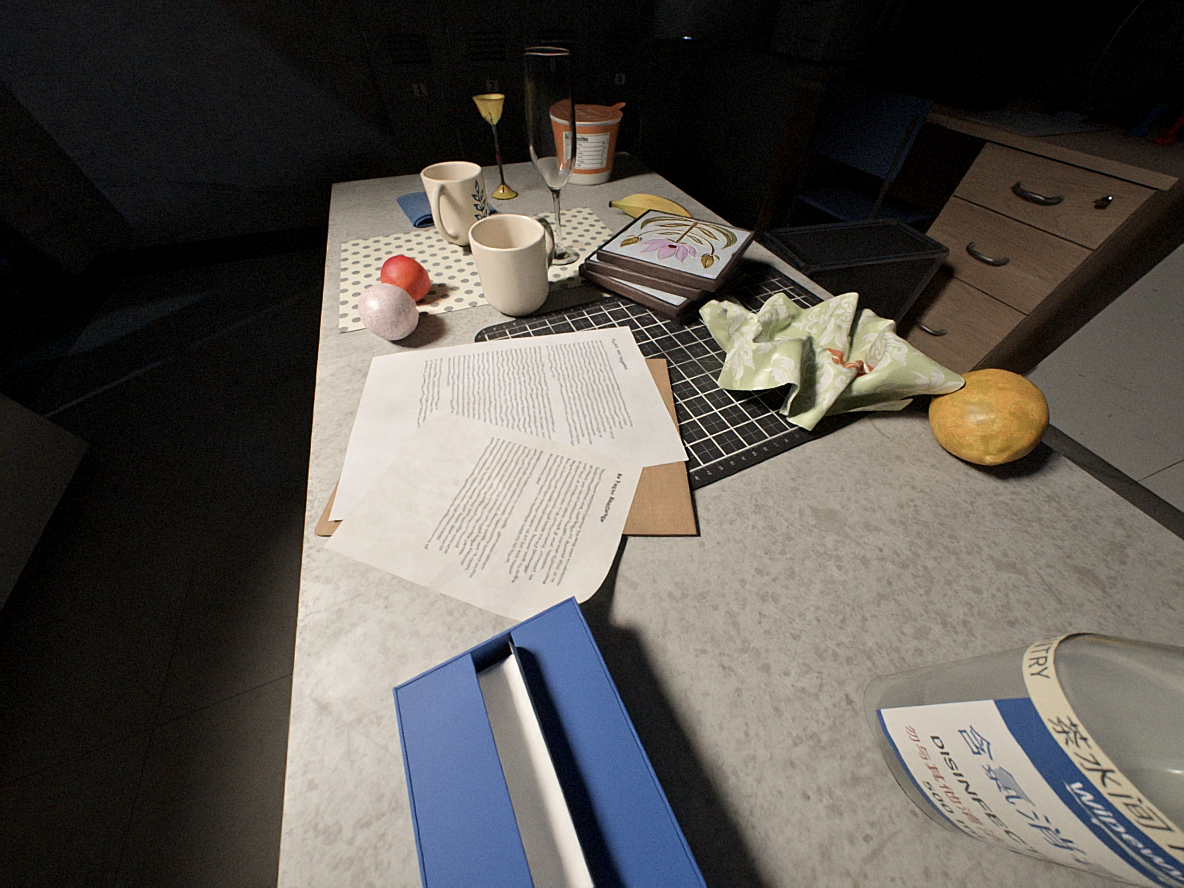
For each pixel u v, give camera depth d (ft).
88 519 3.577
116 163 5.363
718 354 1.396
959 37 4.499
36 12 4.324
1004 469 1.103
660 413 1.177
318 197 6.468
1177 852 0.362
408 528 0.946
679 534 0.945
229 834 2.303
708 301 1.554
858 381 1.096
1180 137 3.293
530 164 2.727
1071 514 1.014
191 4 4.665
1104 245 3.165
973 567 0.919
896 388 1.098
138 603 3.119
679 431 1.161
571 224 2.090
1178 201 3.081
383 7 4.353
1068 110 3.735
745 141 6.835
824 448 1.142
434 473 1.044
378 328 1.304
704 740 0.705
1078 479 1.085
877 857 0.614
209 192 5.929
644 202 2.062
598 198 2.345
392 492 1.007
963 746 0.534
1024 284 3.626
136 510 3.643
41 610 3.073
